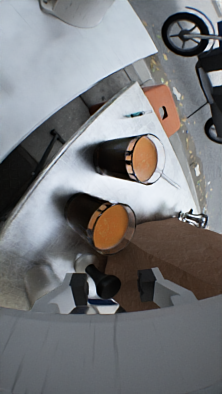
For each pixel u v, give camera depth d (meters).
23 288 0.236
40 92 0.239
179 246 0.261
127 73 0.814
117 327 0.052
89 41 0.247
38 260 0.243
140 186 0.343
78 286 0.092
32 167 0.682
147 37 0.325
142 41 0.321
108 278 0.239
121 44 0.292
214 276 0.171
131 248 0.277
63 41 0.218
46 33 0.192
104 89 0.767
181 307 0.059
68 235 0.267
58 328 0.051
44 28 0.185
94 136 0.247
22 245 0.221
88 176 0.261
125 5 0.244
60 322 0.054
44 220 0.234
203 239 0.296
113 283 0.239
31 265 0.237
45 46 0.205
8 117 0.222
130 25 0.280
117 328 0.051
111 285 0.237
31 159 0.665
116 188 0.304
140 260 0.263
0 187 0.609
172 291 0.080
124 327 0.052
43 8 0.156
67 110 0.691
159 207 0.407
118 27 0.266
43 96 0.245
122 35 0.282
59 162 0.225
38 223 0.229
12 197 0.659
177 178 0.428
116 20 0.254
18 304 0.235
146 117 0.301
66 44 0.225
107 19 0.242
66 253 0.274
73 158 0.236
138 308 0.267
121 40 0.287
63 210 0.250
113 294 0.247
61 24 0.197
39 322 0.053
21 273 0.228
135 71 0.841
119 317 0.058
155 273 0.100
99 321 0.055
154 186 0.372
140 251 0.259
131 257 0.290
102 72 0.295
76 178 0.249
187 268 0.195
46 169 0.218
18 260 0.221
